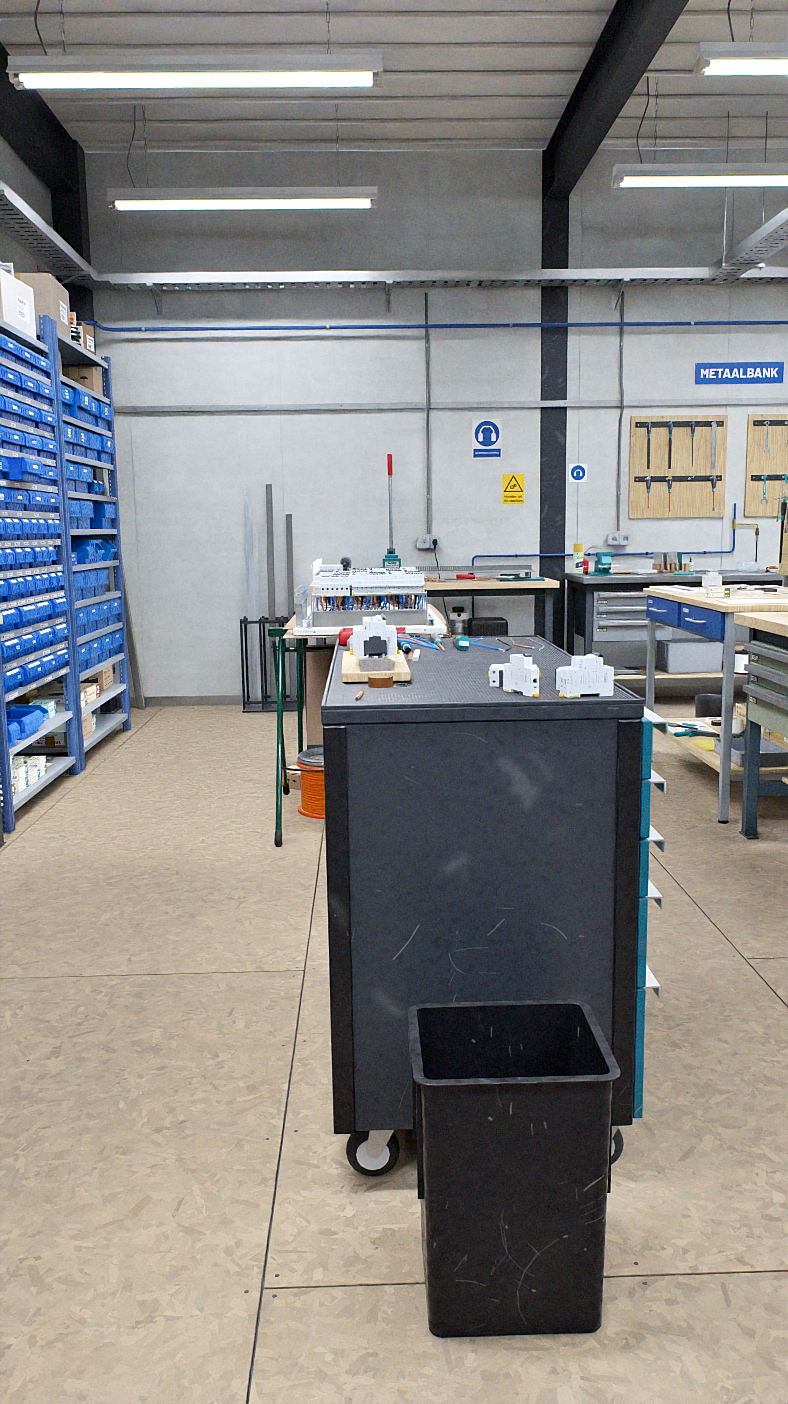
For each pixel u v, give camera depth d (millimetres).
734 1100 2191
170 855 3913
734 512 7153
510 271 6612
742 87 5848
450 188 6785
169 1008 2655
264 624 7148
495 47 5330
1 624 4161
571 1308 1554
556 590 7223
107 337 6874
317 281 6593
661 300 6936
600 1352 1528
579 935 1831
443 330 6927
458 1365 1509
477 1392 1461
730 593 4749
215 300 6856
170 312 6860
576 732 1772
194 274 6562
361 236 6818
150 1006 2668
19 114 5633
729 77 5714
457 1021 1715
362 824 1787
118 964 2931
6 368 4307
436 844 1797
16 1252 1761
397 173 6762
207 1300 1644
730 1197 1875
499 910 1819
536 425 7043
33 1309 1631
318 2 4833
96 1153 2038
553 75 5666
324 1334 1571
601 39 5220
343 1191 1910
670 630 6583
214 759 5551
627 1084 1872
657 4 4271
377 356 6942
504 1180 1513
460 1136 1498
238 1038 2492
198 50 5298
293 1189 1918
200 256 6809
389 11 4990
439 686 1961
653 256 6889
